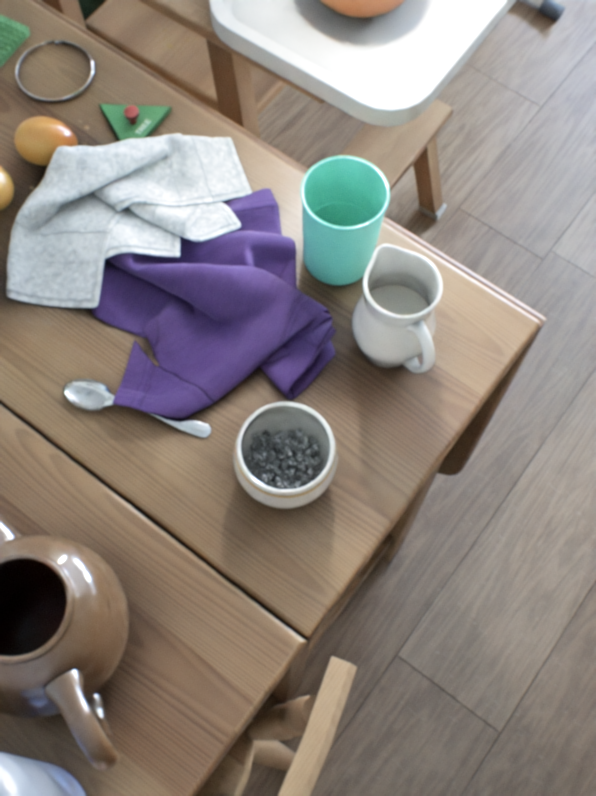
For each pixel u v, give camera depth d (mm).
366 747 1414
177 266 831
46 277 858
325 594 752
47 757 699
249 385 825
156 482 788
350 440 806
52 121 887
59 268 859
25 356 833
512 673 1461
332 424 812
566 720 1434
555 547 1544
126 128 928
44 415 810
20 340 839
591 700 1447
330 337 823
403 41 984
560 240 1788
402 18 997
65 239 864
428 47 981
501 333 851
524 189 1834
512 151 1871
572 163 1862
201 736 707
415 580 1518
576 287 1746
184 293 834
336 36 985
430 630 1486
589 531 1556
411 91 957
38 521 772
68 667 626
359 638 1479
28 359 832
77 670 634
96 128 937
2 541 663
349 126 1889
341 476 793
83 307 846
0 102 948
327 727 595
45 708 646
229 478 790
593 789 1395
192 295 832
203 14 1018
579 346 1696
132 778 695
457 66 973
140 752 702
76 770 696
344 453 801
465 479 1589
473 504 1572
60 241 865
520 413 1641
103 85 959
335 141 1873
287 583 755
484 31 987
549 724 1432
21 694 625
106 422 809
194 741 706
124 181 892
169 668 727
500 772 1403
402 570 1524
